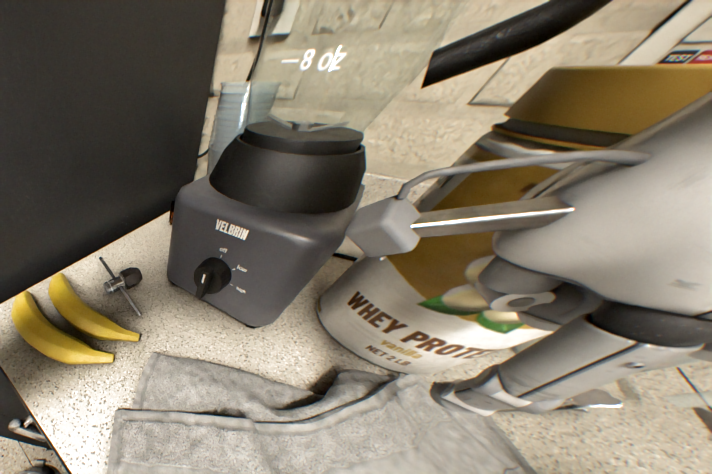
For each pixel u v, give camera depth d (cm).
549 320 10.2
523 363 9.4
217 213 19.6
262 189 17.9
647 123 9.5
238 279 22.0
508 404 10.4
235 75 40.1
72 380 22.1
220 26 35.7
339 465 15.9
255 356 23.8
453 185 15.4
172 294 30.4
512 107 13.7
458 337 17.2
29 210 28.6
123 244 39.2
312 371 22.5
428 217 9.4
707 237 5.9
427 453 15.8
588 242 7.3
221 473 15.8
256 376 20.5
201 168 54.7
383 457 15.3
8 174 24.8
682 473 16.7
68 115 26.1
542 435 18.5
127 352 24.2
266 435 17.3
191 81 37.3
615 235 6.9
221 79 41.8
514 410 19.4
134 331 26.2
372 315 20.8
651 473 16.7
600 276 7.3
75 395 21.1
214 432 17.0
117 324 25.1
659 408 19.9
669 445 17.9
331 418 16.1
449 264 15.6
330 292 25.9
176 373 20.7
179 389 20.0
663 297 6.4
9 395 45.6
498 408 11.1
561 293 9.5
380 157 34.3
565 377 8.5
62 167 28.8
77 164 30.1
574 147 11.0
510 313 14.7
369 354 22.4
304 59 13.3
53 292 26.7
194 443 17.2
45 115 24.4
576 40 21.5
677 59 19.1
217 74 41.8
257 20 34.3
